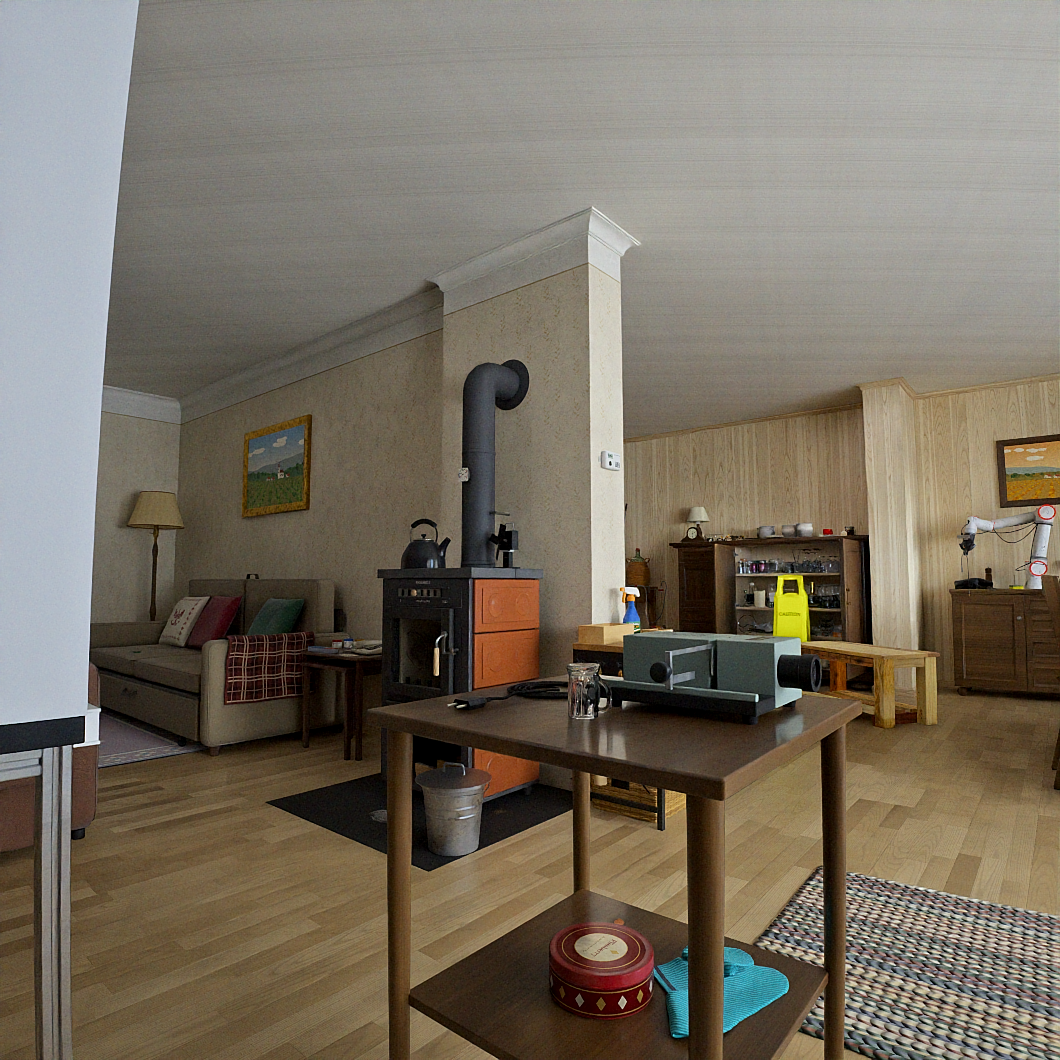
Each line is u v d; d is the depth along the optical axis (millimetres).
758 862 2104
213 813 2543
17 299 715
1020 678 4822
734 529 6793
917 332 4318
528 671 2804
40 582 721
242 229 3059
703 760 674
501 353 3294
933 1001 1346
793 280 3596
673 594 7189
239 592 4635
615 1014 864
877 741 3691
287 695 3672
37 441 725
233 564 5185
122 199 2780
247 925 1698
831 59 2022
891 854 2136
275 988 1426
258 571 4926
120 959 1514
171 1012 1326
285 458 4736
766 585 6515
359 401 4235
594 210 2913
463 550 2974
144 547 5720
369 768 3214
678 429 7187
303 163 2571
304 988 1429
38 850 722
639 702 939
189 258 3326
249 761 3309
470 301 3461
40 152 734
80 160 767
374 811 2596
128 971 1466
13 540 703
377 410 4108
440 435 3722
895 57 2001
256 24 1890
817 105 2234
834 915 963
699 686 957
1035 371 5066
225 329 4293
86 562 758
